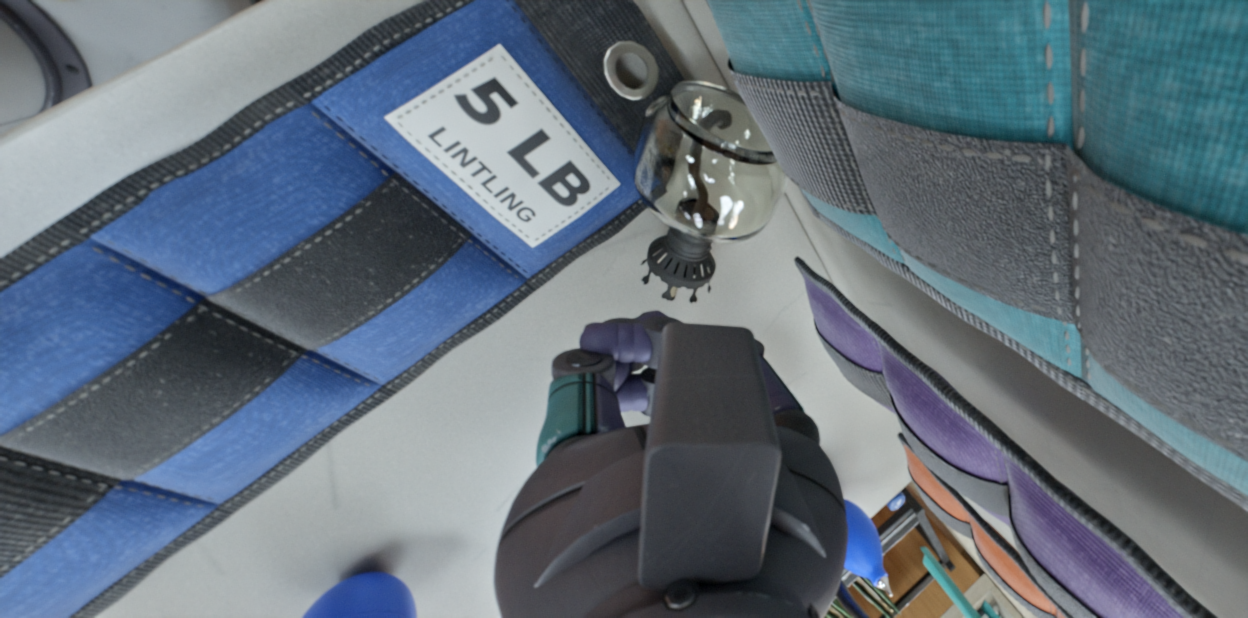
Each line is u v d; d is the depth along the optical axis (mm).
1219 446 70
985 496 207
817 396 468
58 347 183
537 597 64
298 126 198
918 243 109
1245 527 149
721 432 54
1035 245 82
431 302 239
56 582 214
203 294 205
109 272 188
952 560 1351
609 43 243
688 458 51
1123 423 103
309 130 200
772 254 366
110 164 187
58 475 206
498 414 311
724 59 270
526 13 221
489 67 211
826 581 78
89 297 185
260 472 244
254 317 215
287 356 227
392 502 301
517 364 303
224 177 191
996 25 62
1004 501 203
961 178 83
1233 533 157
